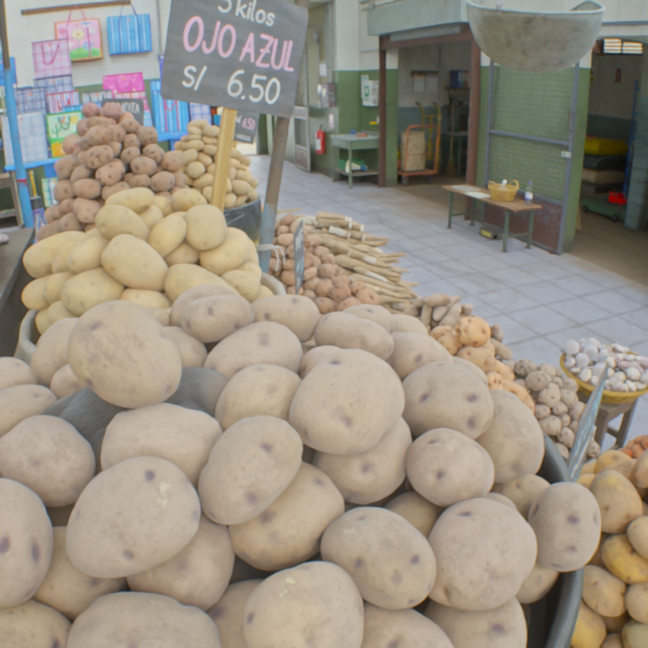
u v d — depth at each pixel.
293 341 0.423
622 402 1.952
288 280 2.004
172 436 0.306
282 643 0.223
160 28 6.958
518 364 1.708
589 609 0.654
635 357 2.087
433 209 6.853
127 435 0.304
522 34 1.017
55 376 0.394
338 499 0.322
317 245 2.139
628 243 5.421
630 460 0.795
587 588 0.657
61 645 0.229
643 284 4.287
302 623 0.230
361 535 0.283
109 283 0.737
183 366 0.400
